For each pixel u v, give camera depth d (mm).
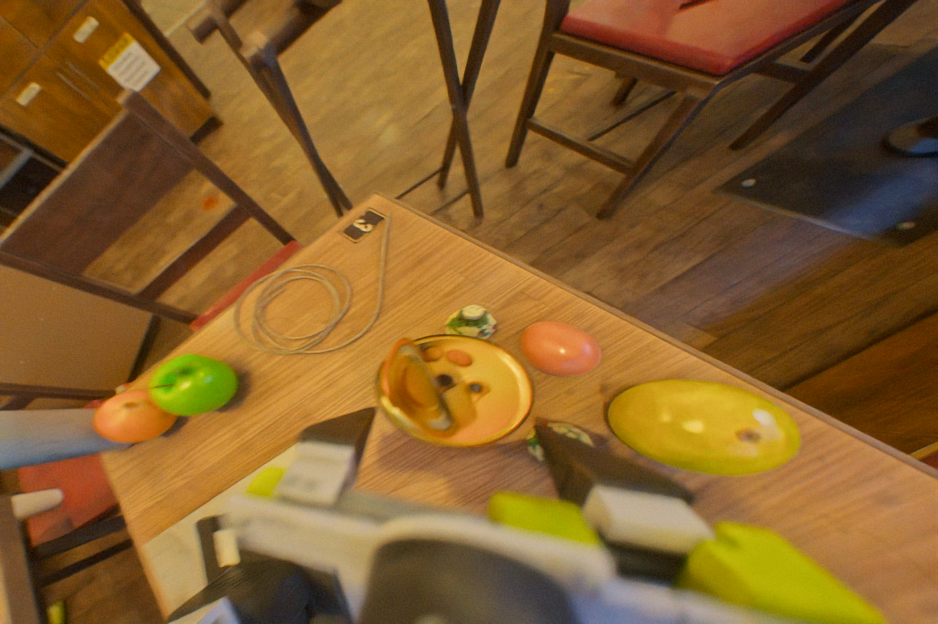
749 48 448
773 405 140
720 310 711
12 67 1163
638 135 879
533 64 683
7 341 945
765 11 453
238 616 183
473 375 176
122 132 418
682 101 526
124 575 1146
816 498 161
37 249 479
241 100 1699
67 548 496
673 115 550
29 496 700
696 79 491
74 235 488
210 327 362
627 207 840
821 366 629
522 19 1136
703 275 740
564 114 978
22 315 965
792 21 436
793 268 684
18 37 1115
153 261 1608
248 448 299
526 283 243
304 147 568
